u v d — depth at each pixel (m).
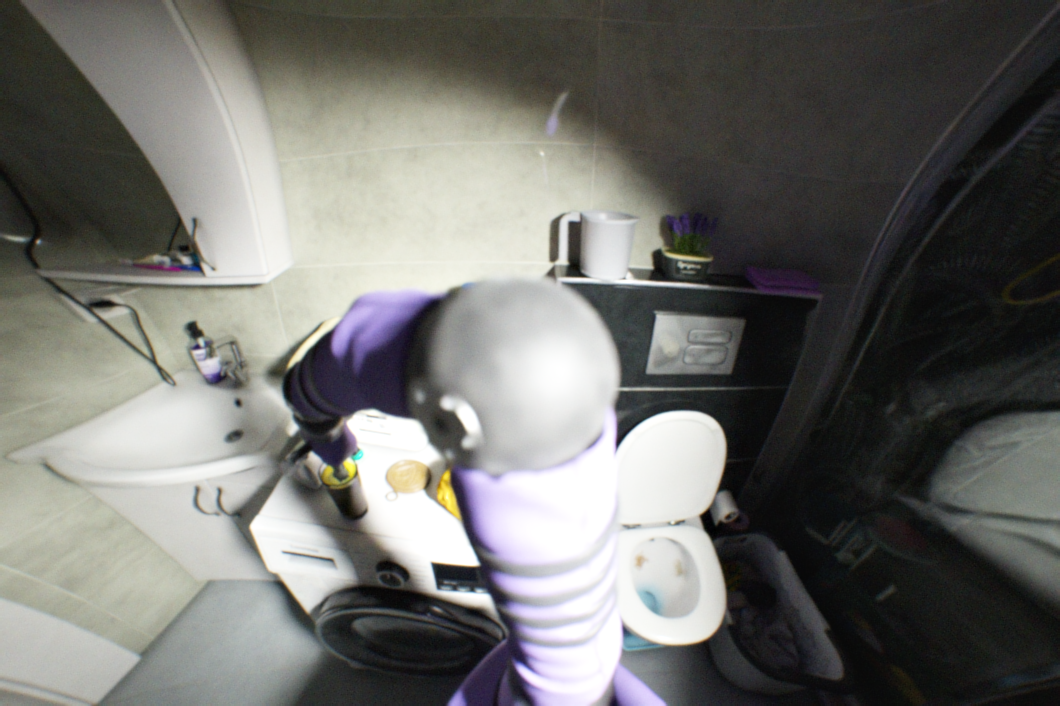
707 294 0.950
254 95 0.772
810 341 1.140
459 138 0.876
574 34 0.752
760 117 0.826
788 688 1.017
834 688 0.905
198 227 0.804
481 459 0.162
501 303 0.163
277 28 0.743
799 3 0.723
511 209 0.965
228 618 1.232
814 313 0.968
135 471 0.817
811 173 0.885
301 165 0.888
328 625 0.773
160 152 0.735
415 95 0.819
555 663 0.245
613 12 0.728
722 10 0.724
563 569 0.193
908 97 0.806
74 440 0.922
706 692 1.084
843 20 0.739
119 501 1.014
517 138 0.879
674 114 0.837
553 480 0.171
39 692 1.031
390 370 0.195
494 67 0.791
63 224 0.955
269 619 1.226
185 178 0.758
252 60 0.768
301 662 1.125
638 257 1.022
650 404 1.113
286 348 1.161
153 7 0.632
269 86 0.793
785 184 0.904
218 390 1.111
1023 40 0.781
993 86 0.799
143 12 0.636
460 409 0.153
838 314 1.090
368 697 1.055
